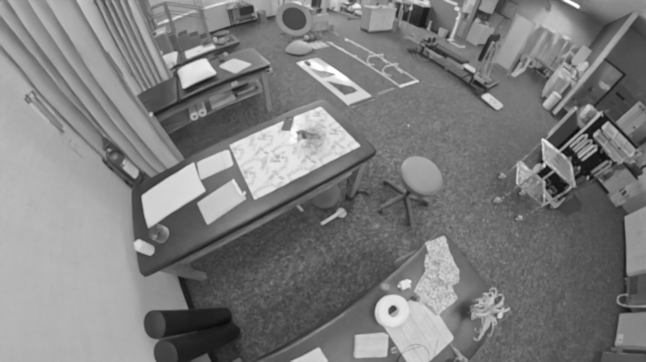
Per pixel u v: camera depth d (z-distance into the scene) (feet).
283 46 13.908
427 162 5.488
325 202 6.543
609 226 5.572
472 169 7.713
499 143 8.823
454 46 17.415
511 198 6.875
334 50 13.541
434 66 13.317
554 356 3.030
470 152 8.287
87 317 1.496
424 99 10.431
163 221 3.591
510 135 9.327
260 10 17.805
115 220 3.275
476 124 9.556
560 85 11.064
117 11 4.536
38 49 1.372
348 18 18.940
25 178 1.294
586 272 4.481
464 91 11.558
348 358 2.431
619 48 5.987
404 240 6.022
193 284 4.975
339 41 14.724
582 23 10.484
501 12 19.208
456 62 11.630
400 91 10.697
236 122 8.854
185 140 8.222
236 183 4.201
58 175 1.983
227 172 4.353
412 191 5.134
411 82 11.421
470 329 2.530
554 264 4.997
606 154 3.690
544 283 4.651
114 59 5.167
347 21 18.684
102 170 3.387
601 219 5.899
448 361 2.255
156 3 11.577
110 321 1.848
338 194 6.744
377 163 7.712
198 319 3.049
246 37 15.519
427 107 10.005
